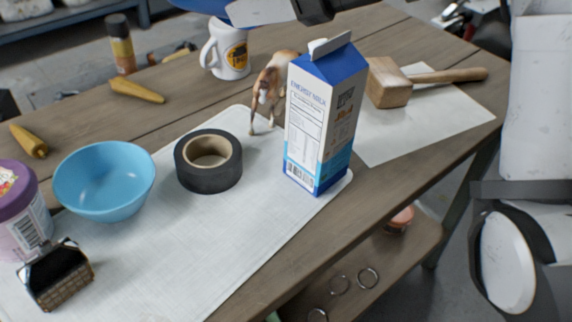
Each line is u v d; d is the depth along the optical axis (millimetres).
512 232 303
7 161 600
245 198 715
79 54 2451
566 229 301
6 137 796
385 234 1362
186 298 585
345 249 668
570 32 286
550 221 306
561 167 311
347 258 1293
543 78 303
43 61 2386
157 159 770
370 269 1265
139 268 614
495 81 1003
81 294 582
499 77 1016
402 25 1178
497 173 1918
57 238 643
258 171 760
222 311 577
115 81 885
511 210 322
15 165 595
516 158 331
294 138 682
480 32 2859
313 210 704
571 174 311
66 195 649
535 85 309
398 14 1225
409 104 923
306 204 712
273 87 762
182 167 692
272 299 593
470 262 339
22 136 763
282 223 682
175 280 604
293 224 682
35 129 815
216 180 695
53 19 2285
